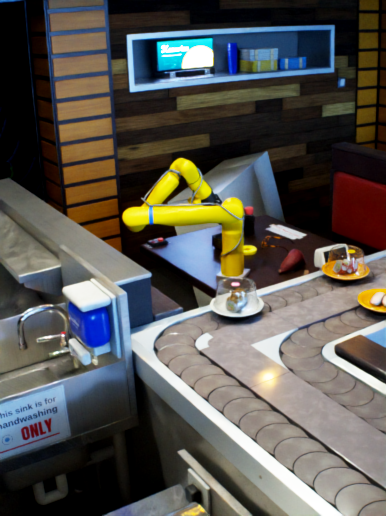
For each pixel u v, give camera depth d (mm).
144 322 1777
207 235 3357
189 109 4639
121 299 1574
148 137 4534
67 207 4276
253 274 2863
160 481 1743
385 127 5585
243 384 1487
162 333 1750
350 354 1557
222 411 1390
